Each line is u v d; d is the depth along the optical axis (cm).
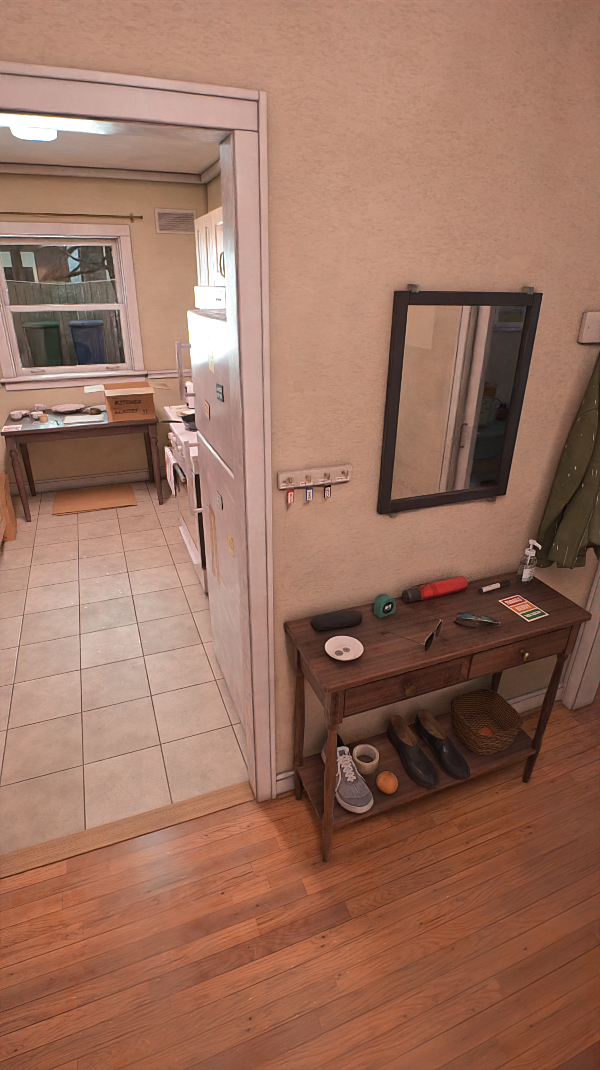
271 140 109.7
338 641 151.6
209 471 205.2
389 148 118.8
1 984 140.7
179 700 241.9
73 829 183.4
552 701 183.5
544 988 141.5
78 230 403.8
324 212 119.6
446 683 156.5
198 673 258.8
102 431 410.0
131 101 97.5
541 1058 127.7
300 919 158.0
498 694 204.0
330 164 115.8
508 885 167.3
